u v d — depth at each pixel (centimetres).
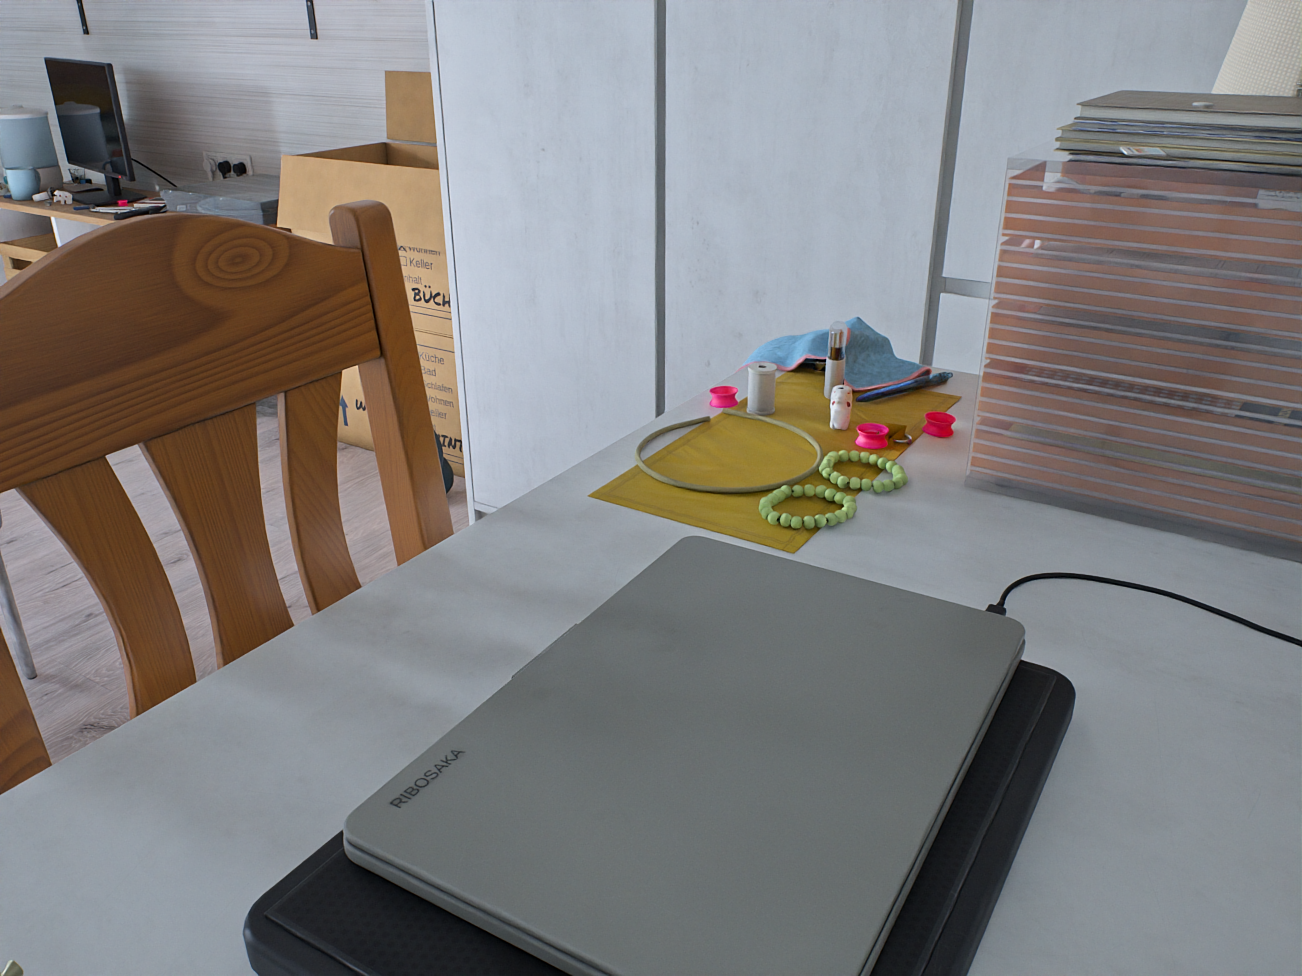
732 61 159.7
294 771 54.3
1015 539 77.0
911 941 41.1
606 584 71.5
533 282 196.3
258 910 43.0
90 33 341.8
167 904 46.4
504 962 40.3
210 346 65.6
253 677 61.9
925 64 144.7
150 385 62.6
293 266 69.9
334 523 76.3
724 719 51.1
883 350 113.1
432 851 43.3
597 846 43.5
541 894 41.2
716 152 166.5
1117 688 60.4
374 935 41.5
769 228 166.3
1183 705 59.0
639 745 49.4
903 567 73.4
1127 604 68.8
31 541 234.6
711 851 43.2
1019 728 53.0
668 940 39.2
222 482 68.1
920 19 143.0
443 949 40.9
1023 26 136.5
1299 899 46.3
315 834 50.2
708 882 41.7
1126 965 43.2
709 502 82.8
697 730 50.4
